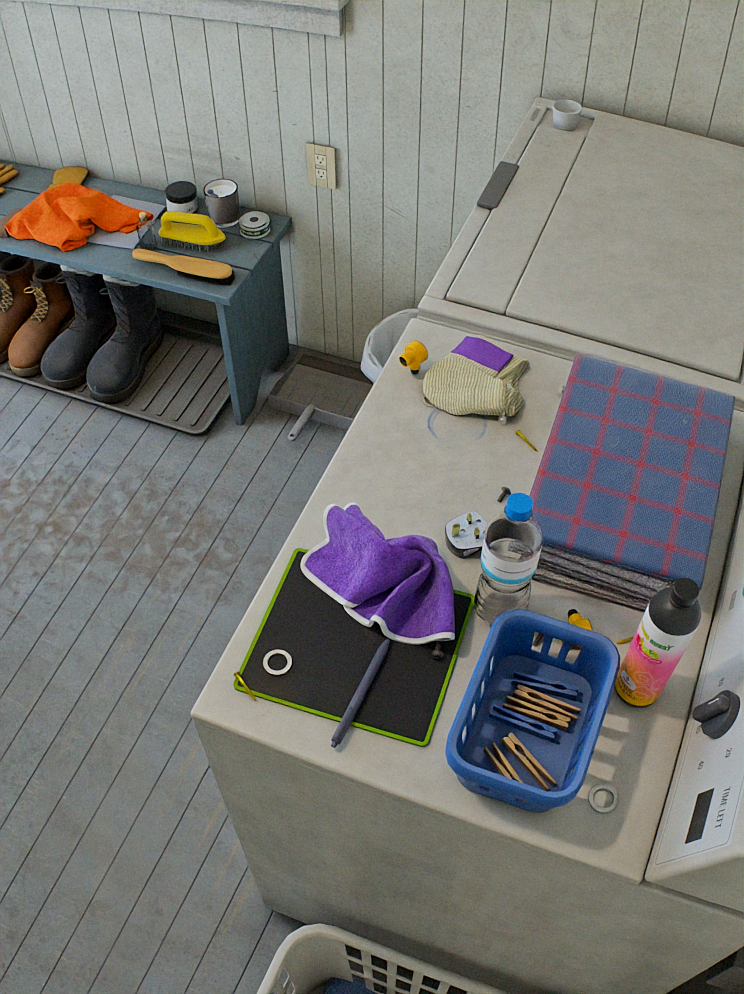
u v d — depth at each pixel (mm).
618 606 1121
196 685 2094
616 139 1690
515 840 969
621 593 1109
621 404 1227
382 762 1020
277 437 2505
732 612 1062
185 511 2374
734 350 1355
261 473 2435
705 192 1589
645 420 1209
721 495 1210
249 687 1073
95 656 2143
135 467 2463
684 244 1502
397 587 1094
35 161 2526
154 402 2589
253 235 2261
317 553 1171
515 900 1133
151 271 2214
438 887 1213
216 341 2703
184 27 2009
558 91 1793
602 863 942
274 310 2483
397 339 2388
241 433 2516
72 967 1735
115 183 2441
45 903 1812
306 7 1840
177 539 2326
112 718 2052
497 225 1537
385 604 1082
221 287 2168
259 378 2536
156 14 2007
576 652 1087
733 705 932
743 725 908
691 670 1066
